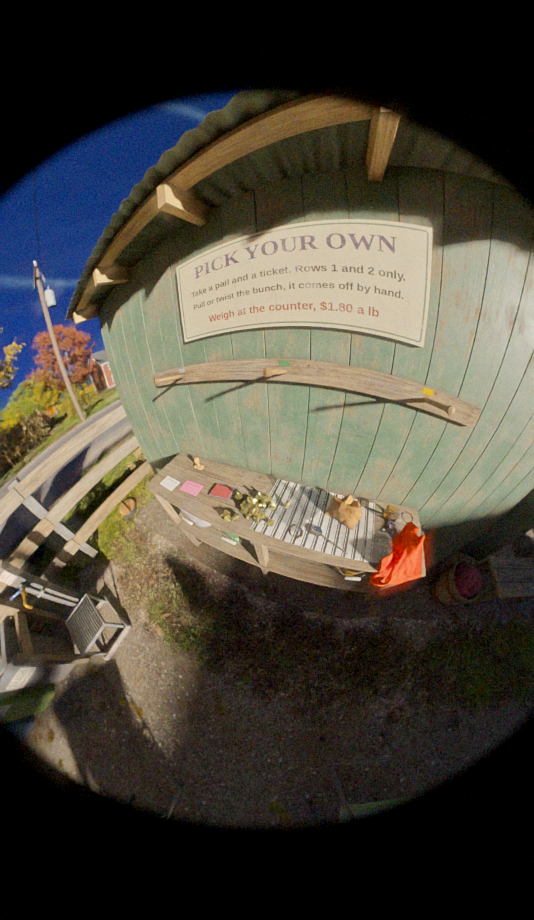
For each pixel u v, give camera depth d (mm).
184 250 292
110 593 880
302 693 403
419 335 268
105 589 894
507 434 218
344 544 577
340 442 637
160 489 863
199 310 470
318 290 317
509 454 234
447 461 438
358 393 493
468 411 288
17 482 418
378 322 310
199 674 512
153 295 459
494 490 334
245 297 399
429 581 821
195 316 491
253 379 596
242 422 771
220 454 978
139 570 1148
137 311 534
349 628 751
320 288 310
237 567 1269
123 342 703
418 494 592
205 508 763
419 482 559
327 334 413
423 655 364
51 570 582
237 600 1031
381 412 492
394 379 388
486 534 609
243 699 385
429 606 651
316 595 1025
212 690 423
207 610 948
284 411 657
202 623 857
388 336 322
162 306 495
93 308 523
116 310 547
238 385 658
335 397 539
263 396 650
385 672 386
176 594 1029
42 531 585
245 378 604
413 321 253
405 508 650
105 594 854
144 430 1214
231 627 849
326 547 579
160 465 1468
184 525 1135
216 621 881
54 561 636
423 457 494
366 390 456
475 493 408
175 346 627
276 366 531
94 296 434
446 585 598
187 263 327
